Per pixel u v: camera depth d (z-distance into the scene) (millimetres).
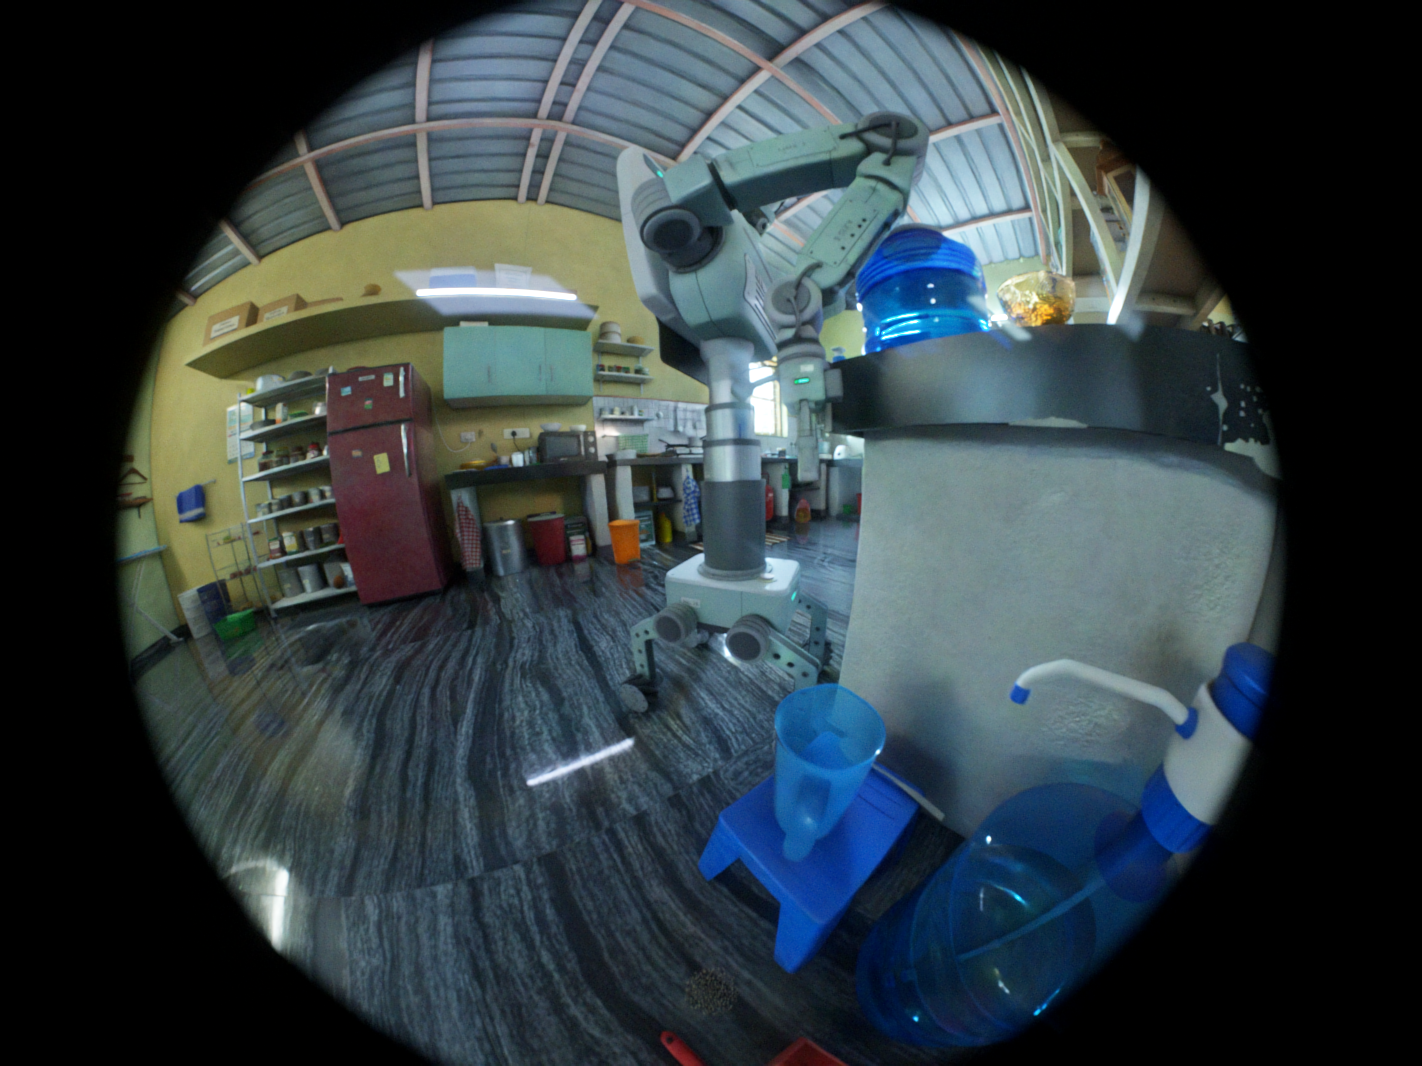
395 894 197
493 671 930
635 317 2617
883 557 448
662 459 2489
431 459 1771
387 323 1309
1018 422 213
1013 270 1680
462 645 1086
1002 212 1112
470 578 1877
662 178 269
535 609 1456
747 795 342
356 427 1156
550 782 537
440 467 1985
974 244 1693
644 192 280
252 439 824
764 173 233
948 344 249
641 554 2461
